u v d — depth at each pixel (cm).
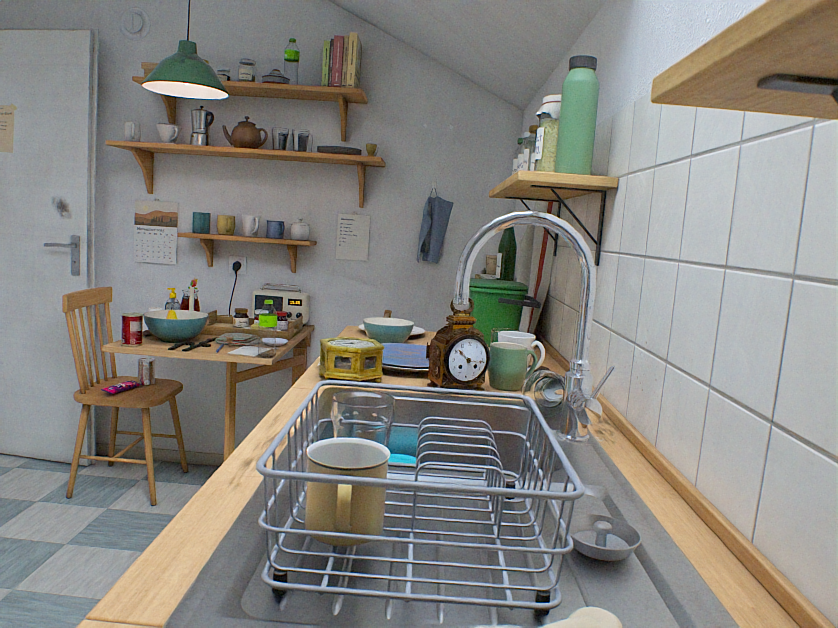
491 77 260.0
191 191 293.8
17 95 276.6
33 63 273.7
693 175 87.8
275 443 56.1
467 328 127.0
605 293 128.5
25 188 281.5
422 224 290.0
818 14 27.2
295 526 67.2
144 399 259.6
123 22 283.3
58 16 284.5
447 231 293.5
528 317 209.4
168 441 310.3
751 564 62.4
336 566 59.9
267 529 50.7
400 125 287.6
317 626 49.6
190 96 239.6
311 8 281.7
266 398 306.2
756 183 69.9
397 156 289.5
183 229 296.3
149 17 283.7
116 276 300.0
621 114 125.6
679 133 94.0
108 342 286.8
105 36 285.3
